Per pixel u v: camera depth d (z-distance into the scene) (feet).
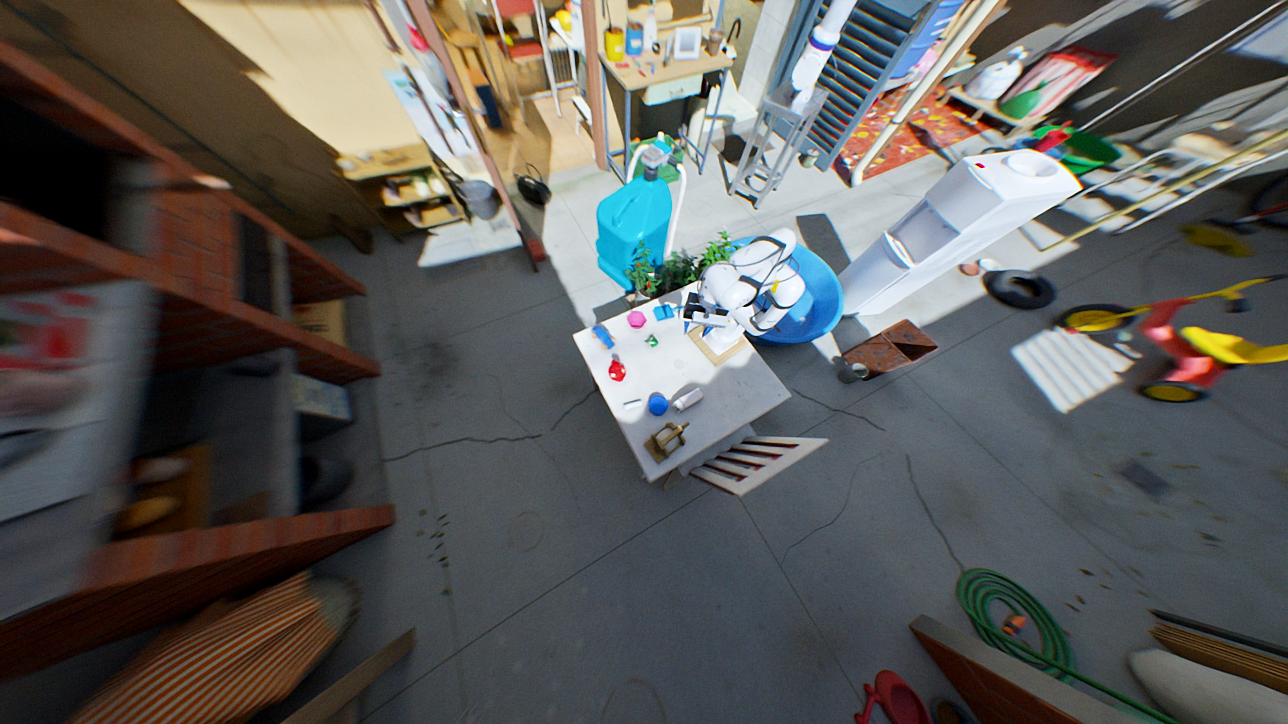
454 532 4.888
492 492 5.161
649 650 4.376
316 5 5.029
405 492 5.113
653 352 3.951
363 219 7.483
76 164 4.024
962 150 10.327
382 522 4.673
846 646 4.529
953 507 5.434
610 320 4.144
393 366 6.097
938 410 6.230
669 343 4.024
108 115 3.980
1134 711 4.369
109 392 2.810
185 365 4.244
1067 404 6.424
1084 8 9.991
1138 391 6.624
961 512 5.408
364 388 5.719
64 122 3.830
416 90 6.014
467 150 7.219
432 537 4.836
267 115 5.663
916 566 5.012
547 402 5.906
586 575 4.711
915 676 4.457
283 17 5.011
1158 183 9.572
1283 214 8.971
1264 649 4.440
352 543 4.678
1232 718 4.139
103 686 3.427
